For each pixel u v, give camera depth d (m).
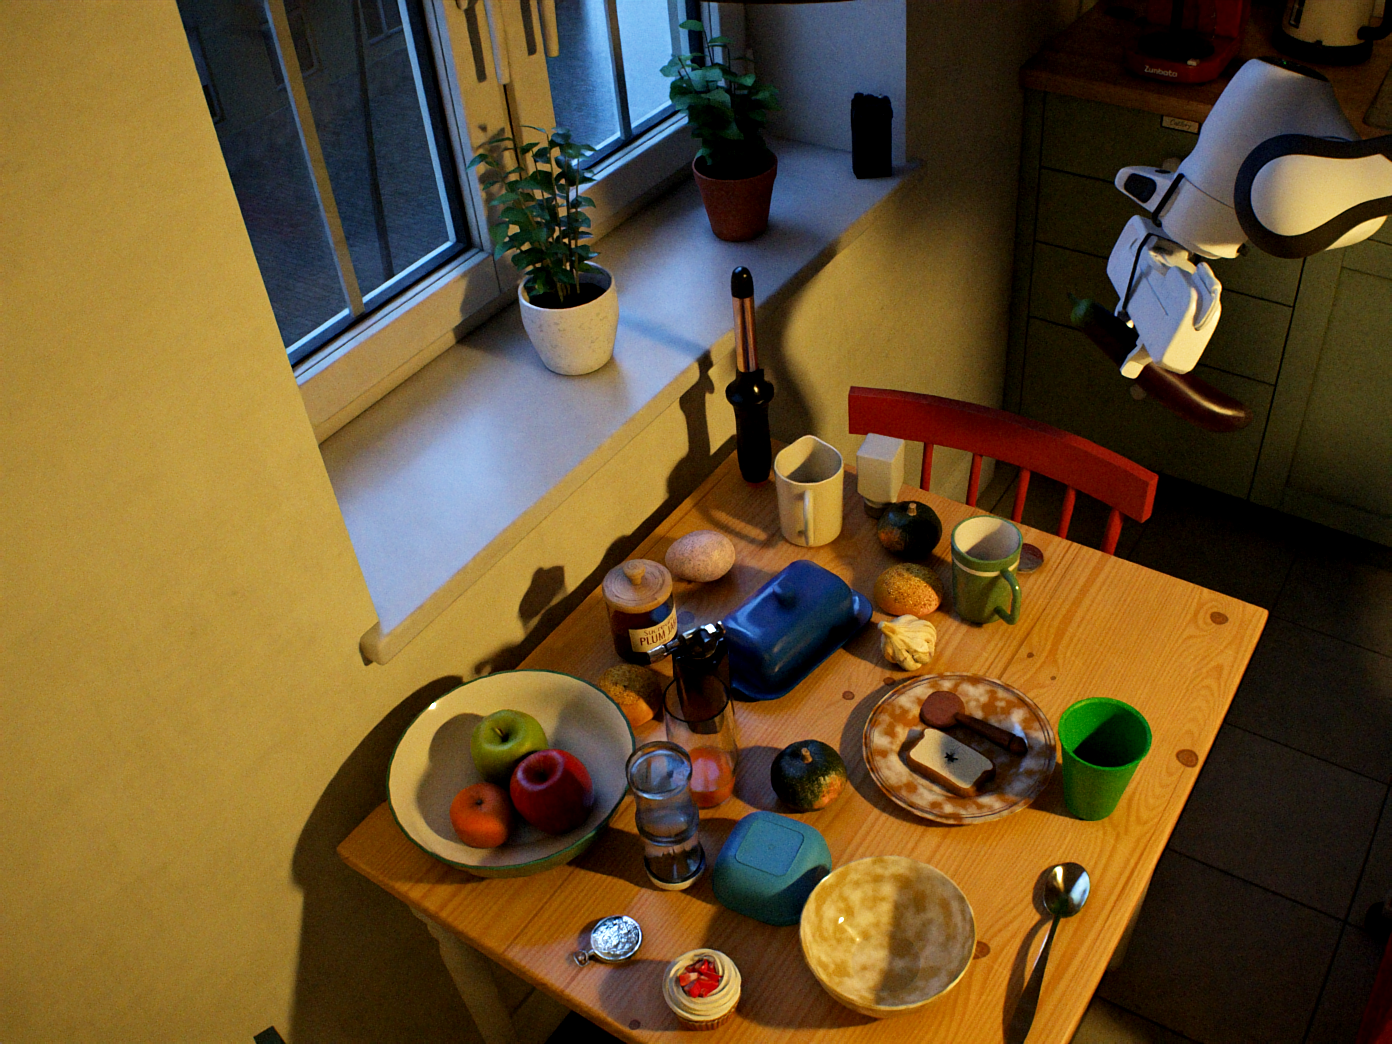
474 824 1.150
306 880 1.231
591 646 1.381
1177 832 1.977
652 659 1.196
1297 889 1.872
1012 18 2.048
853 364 1.943
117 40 0.789
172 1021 1.123
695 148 1.837
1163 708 1.251
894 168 1.861
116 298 0.855
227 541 1.015
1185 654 1.303
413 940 1.427
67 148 0.786
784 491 1.431
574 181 1.401
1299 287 2.103
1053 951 1.057
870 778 1.217
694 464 1.628
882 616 1.383
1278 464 2.333
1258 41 2.187
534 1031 1.720
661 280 1.656
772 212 1.779
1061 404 2.552
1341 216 0.936
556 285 1.441
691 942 1.094
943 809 1.164
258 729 1.111
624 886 1.144
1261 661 2.236
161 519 0.950
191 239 0.893
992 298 2.387
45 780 0.925
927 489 1.575
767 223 1.755
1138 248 1.175
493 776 1.195
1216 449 2.396
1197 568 2.433
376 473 1.385
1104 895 1.094
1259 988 1.754
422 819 1.182
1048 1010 1.015
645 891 1.138
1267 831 1.960
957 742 1.219
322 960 1.292
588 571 1.497
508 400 1.472
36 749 0.910
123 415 0.891
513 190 1.401
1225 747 2.097
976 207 2.172
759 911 1.098
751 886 1.091
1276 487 2.365
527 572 1.392
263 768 1.132
